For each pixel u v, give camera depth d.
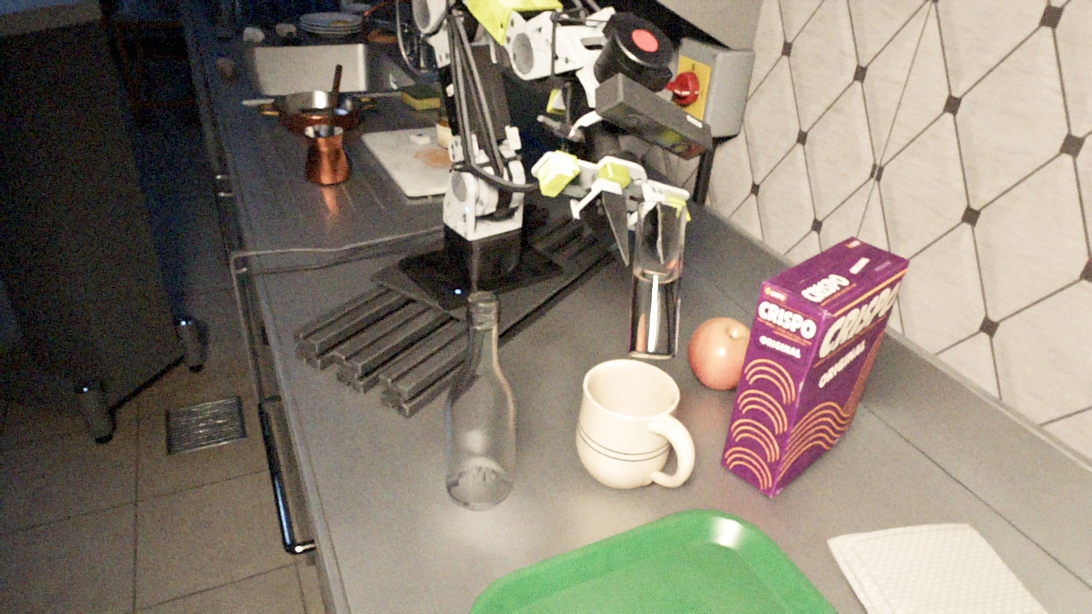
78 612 1.518
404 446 0.724
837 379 0.682
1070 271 0.614
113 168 1.776
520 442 0.739
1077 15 0.576
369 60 2.218
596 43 0.669
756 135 0.936
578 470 0.711
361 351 0.799
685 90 0.917
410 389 0.743
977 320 0.699
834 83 0.807
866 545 0.645
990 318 0.687
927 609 0.589
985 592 0.609
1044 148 0.616
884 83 0.748
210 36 2.163
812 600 0.576
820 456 0.750
